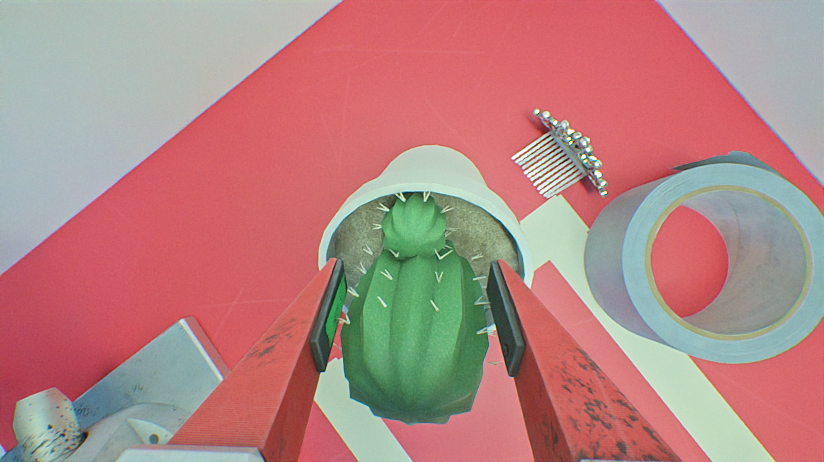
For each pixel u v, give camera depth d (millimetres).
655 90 226
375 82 242
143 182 253
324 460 234
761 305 187
